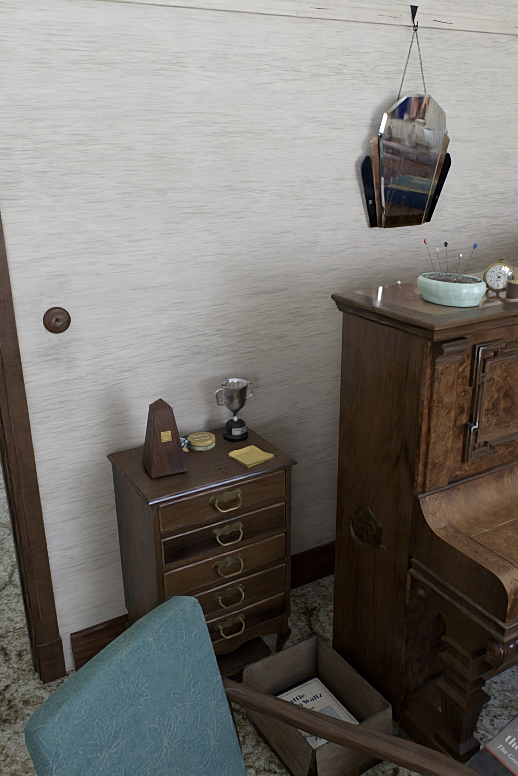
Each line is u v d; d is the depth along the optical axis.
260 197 2.208
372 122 2.339
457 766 1.297
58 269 1.952
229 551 2.100
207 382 2.314
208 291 2.214
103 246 1.998
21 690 2.293
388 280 2.583
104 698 1.242
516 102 2.643
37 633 2.256
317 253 2.384
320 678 2.269
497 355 1.755
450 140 2.534
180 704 1.390
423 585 1.841
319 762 1.827
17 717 2.185
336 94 2.237
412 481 1.779
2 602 2.733
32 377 2.007
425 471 1.754
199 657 1.452
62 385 2.060
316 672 2.285
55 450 2.110
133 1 1.824
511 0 2.485
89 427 2.145
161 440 1.985
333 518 2.811
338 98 2.245
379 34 2.252
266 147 2.167
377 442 1.880
